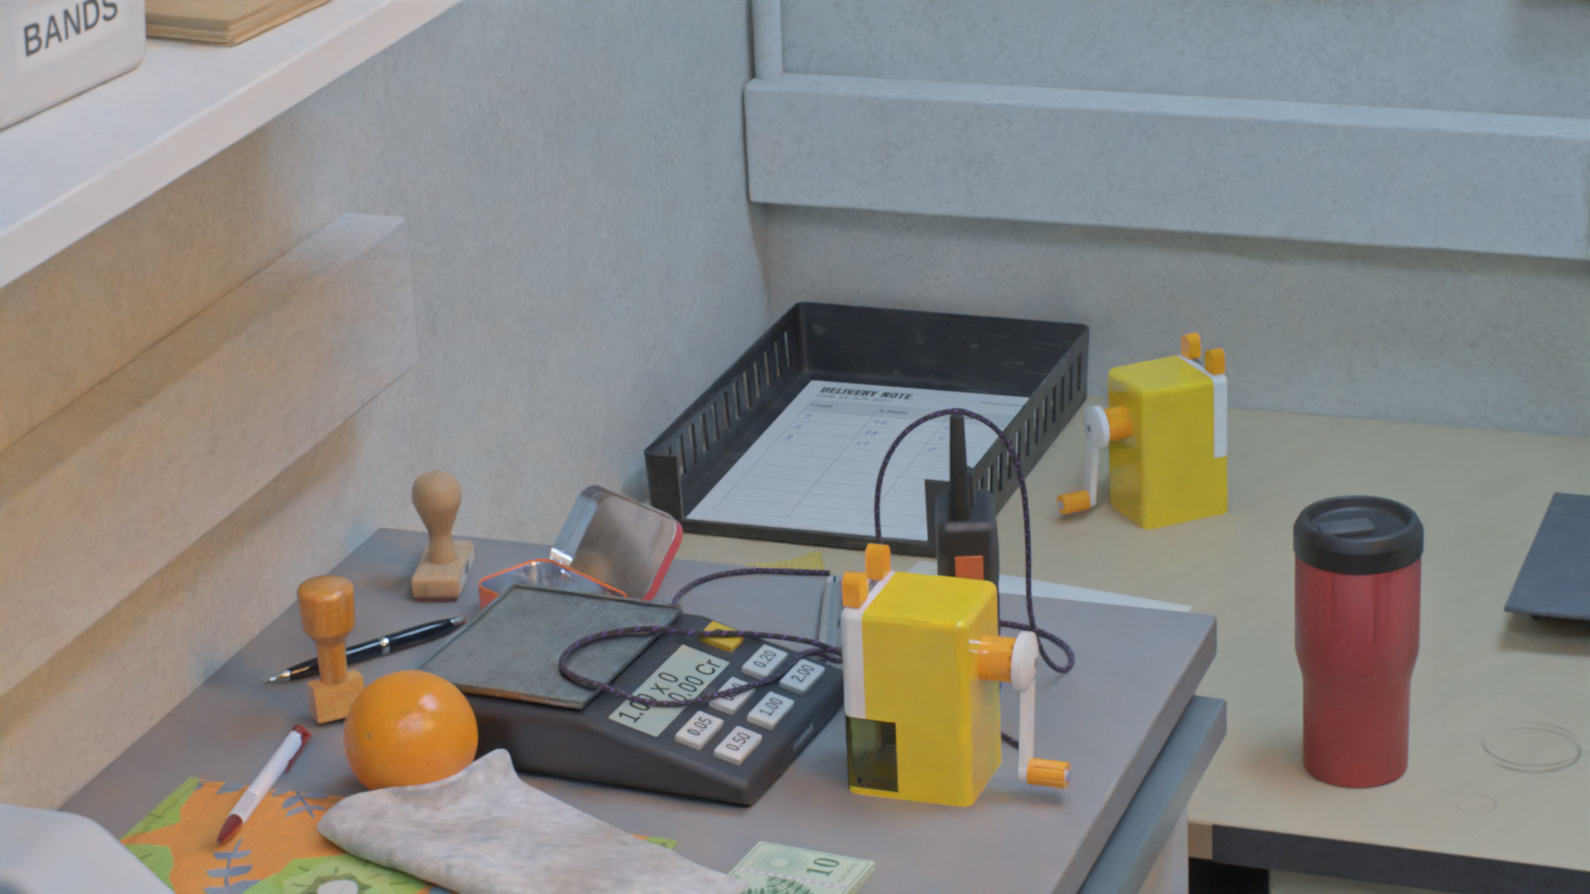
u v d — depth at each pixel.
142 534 2.062
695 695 2.107
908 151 2.973
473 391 2.572
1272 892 2.370
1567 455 2.880
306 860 2.014
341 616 2.138
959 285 3.054
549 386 2.696
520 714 2.080
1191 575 2.702
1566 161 2.791
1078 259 3.009
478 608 2.315
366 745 2.037
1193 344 2.796
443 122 2.489
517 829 2.003
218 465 2.138
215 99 1.603
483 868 1.957
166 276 2.157
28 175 1.512
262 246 2.264
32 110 1.585
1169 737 2.182
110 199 1.519
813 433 2.980
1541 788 2.371
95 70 1.619
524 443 2.663
